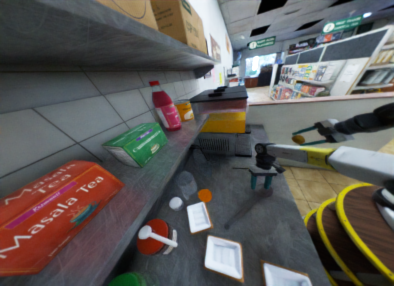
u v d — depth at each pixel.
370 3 3.255
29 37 0.131
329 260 0.587
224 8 2.268
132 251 0.436
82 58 0.234
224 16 2.590
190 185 0.692
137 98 0.448
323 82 1.950
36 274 0.136
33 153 0.222
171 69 0.678
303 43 6.191
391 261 0.342
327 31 3.346
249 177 0.680
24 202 0.135
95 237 0.162
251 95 6.052
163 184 0.241
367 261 0.456
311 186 1.291
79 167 0.184
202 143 0.855
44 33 0.128
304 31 5.248
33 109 0.221
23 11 0.094
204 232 0.473
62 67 0.260
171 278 0.376
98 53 0.221
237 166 0.772
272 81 4.778
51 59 0.211
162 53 0.301
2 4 0.084
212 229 0.479
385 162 0.213
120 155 0.262
